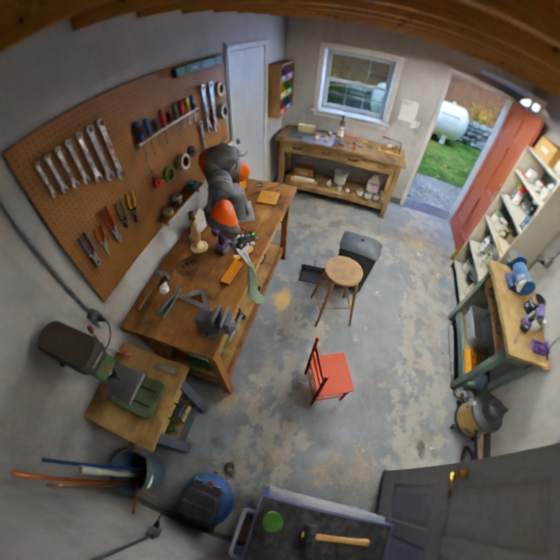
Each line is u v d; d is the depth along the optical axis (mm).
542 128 1679
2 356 771
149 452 1948
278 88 2372
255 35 1680
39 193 740
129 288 1525
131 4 461
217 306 1601
